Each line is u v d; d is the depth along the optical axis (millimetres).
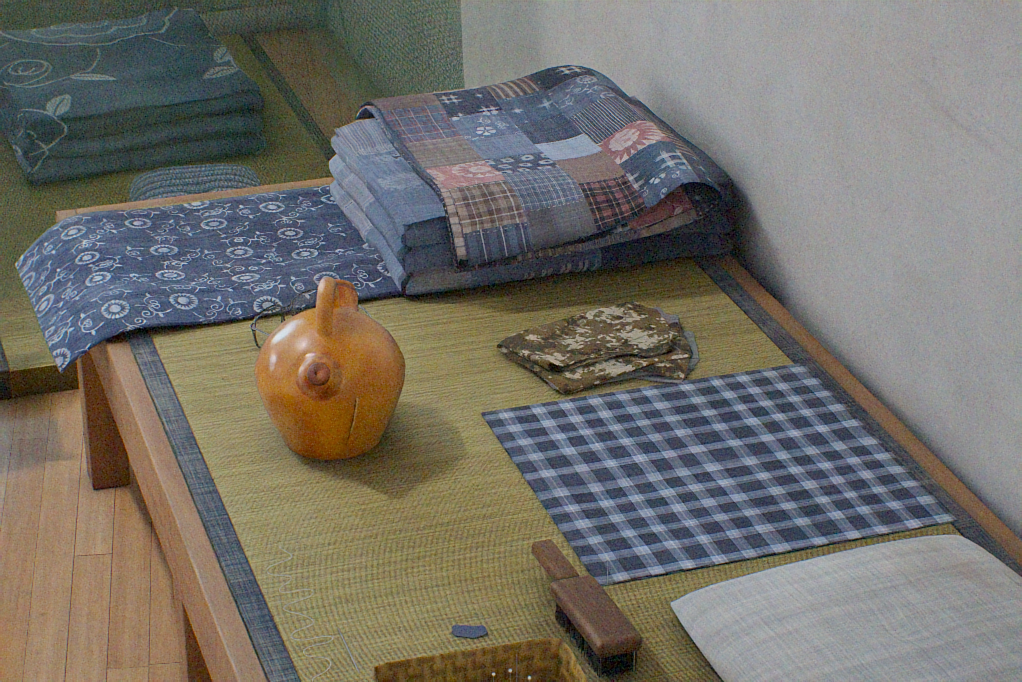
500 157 3218
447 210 3075
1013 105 2496
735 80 3226
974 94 2576
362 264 3192
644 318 3046
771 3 3071
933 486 2677
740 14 3176
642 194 3114
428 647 2377
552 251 3098
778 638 2308
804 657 2275
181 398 2876
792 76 3040
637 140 3199
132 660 3145
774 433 2789
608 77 3726
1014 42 2475
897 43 2738
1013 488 2617
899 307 2832
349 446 2717
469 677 2251
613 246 3205
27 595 3293
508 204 3090
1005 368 2596
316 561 2528
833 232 2986
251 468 2716
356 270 3175
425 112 3351
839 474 2699
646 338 2992
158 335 3037
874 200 2857
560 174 3146
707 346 3009
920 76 2694
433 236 3098
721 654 2308
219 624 2419
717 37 3266
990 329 2617
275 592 2471
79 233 3311
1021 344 2553
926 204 2725
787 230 3126
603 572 2504
